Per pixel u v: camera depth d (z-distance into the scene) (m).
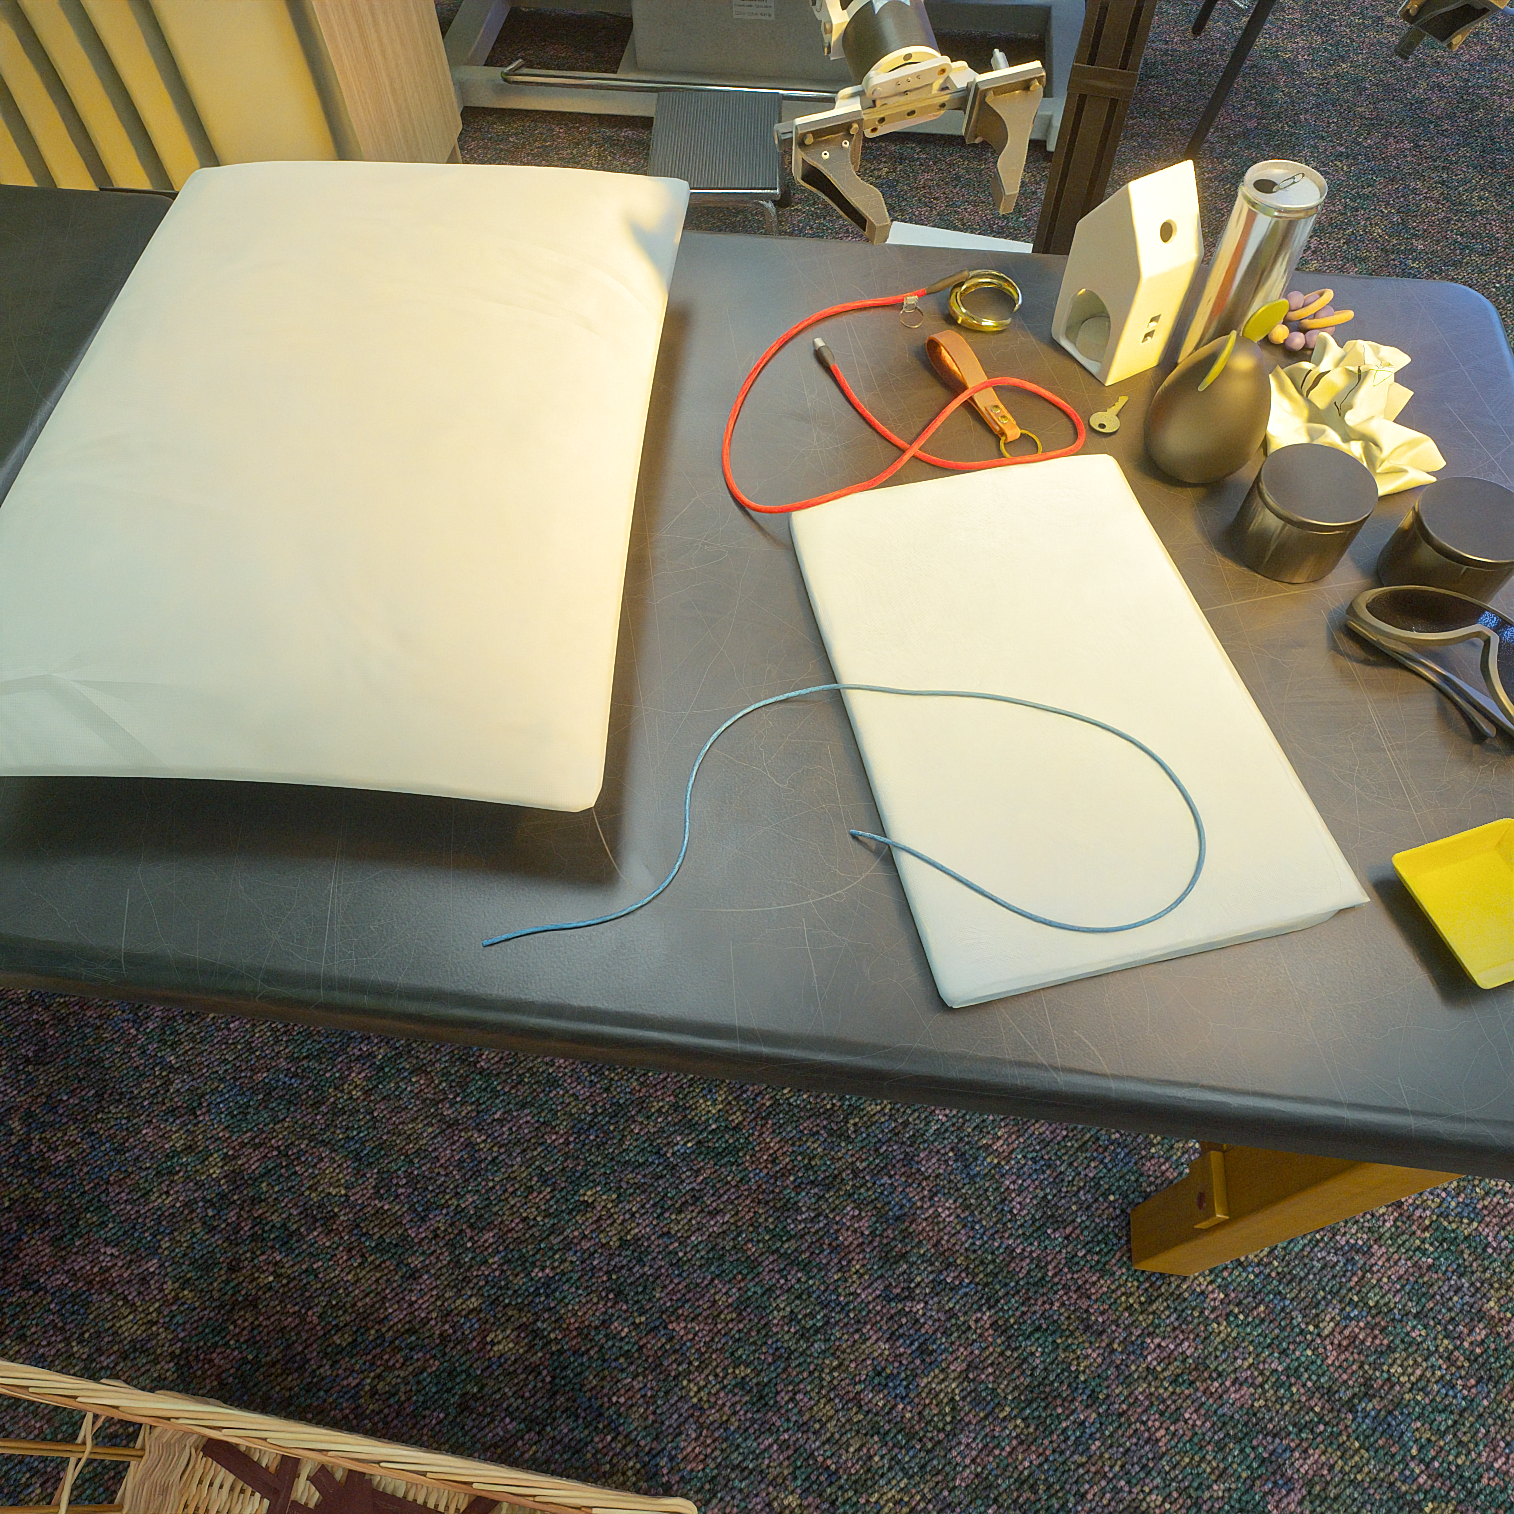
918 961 0.638
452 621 0.627
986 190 2.306
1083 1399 1.180
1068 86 1.060
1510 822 0.656
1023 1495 1.137
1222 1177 0.999
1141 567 0.772
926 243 1.448
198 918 0.659
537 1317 1.228
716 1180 1.300
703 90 2.238
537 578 0.650
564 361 0.738
